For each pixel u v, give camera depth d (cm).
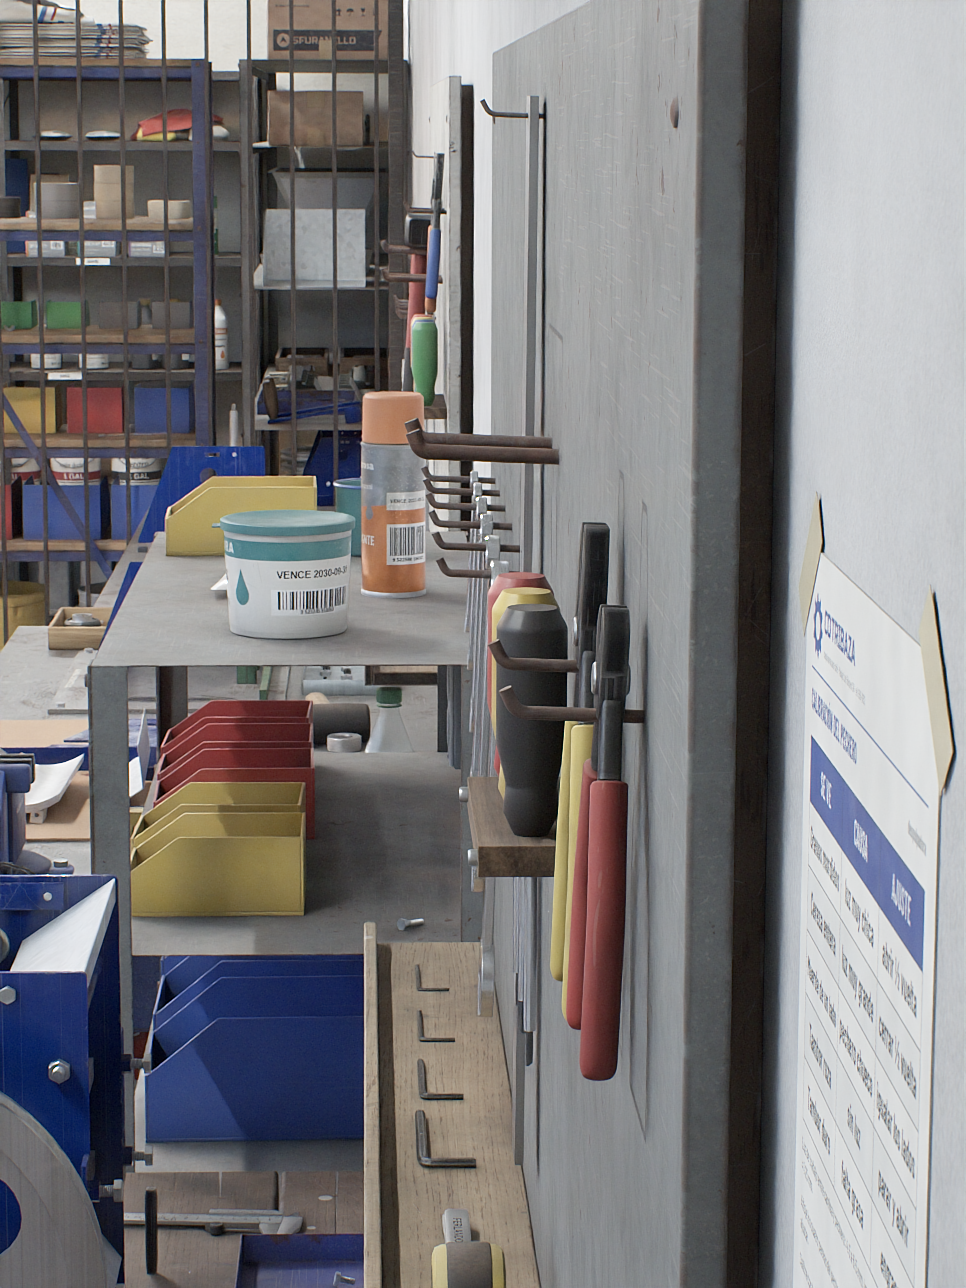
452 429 368.9
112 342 835.5
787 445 94.5
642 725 110.6
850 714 81.9
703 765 95.1
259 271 940.6
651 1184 107.6
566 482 152.0
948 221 68.4
